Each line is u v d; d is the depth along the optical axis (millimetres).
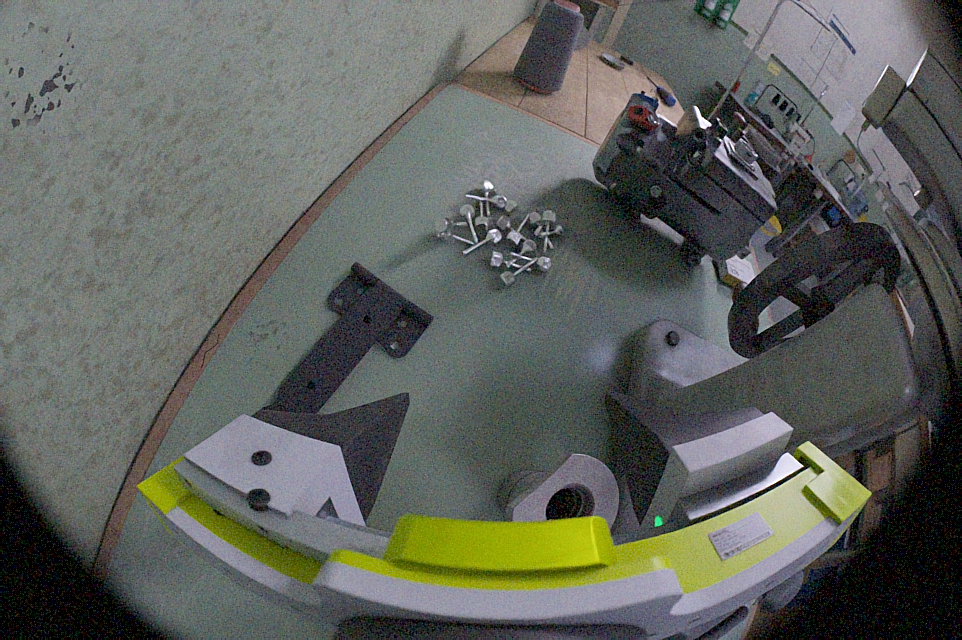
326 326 191
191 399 126
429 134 352
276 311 187
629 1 927
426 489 137
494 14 573
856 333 52
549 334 226
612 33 1045
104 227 74
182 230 125
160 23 68
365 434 78
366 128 305
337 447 63
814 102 1301
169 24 73
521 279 254
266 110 160
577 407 190
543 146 391
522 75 534
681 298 279
